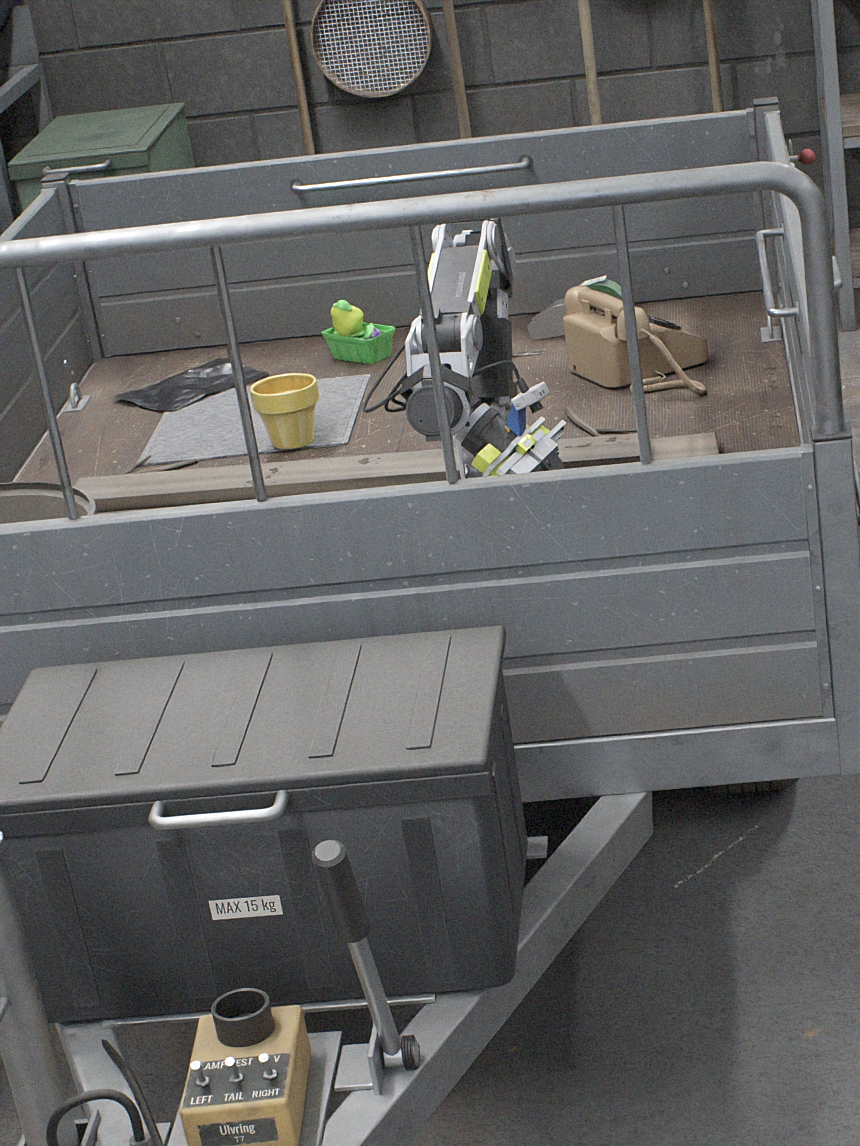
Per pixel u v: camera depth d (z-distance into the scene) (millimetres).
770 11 5683
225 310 2462
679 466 2526
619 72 5755
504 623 2606
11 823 2254
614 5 5679
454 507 2547
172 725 2356
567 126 5809
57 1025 2419
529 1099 2981
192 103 5789
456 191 4085
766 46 5720
